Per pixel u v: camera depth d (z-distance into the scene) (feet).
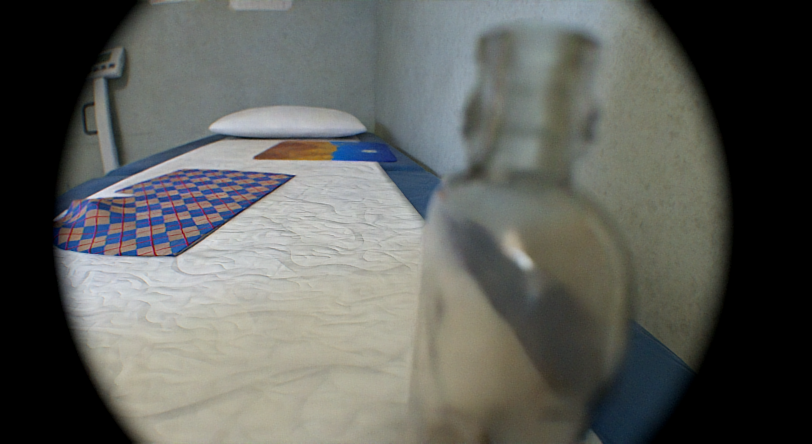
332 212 1.126
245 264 0.744
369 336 0.534
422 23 2.331
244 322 0.547
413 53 2.623
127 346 0.455
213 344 0.488
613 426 0.367
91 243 0.769
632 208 0.725
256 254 0.795
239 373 0.438
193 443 0.325
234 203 1.152
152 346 0.465
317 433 0.361
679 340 0.588
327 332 0.538
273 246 0.844
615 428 0.364
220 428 0.351
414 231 0.992
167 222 0.947
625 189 0.744
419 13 2.391
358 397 0.417
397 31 3.180
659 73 0.610
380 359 0.486
